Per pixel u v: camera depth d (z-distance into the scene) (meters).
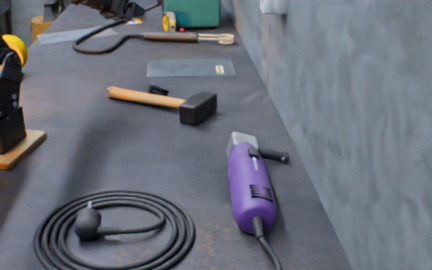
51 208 0.778
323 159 0.791
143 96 1.153
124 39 1.690
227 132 1.039
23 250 0.678
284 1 0.996
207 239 0.714
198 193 0.826
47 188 0.832
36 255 0.670
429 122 0.440
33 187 0.834
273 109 1.151
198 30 1.823
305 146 0.903
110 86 1.285
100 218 0.716
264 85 1.296
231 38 1.636
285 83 1.055
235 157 0.822
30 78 1.348
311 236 0.718
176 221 0.754
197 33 1.663
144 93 1.162
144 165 0.910
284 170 0.896
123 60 1.489
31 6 4.130
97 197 0.799
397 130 0.512
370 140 0.590
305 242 0.706
